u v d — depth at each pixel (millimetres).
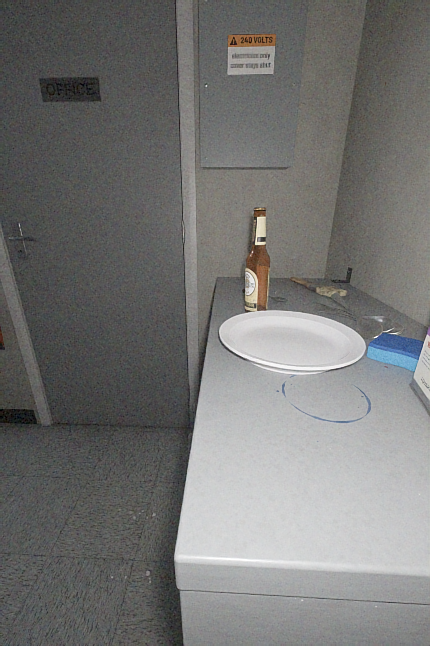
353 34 905
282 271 1199
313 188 1076
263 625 212
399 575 179
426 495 227
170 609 837
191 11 891
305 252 1166
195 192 1087
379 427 299
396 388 368
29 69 979
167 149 1051
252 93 899
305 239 1146
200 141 955
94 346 1379
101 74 975
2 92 1007
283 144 948
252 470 248
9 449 1405
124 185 1103
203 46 861
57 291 1281
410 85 655
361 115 894
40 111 1024
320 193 1081
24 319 1339
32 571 925
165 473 1279
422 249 604
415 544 193
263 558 184
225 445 275
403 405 335
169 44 936
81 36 939
